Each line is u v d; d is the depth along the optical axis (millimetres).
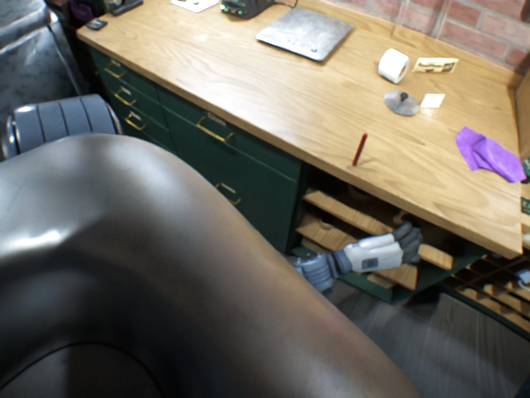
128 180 122
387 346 991
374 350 99
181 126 1025
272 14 1132
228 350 73
